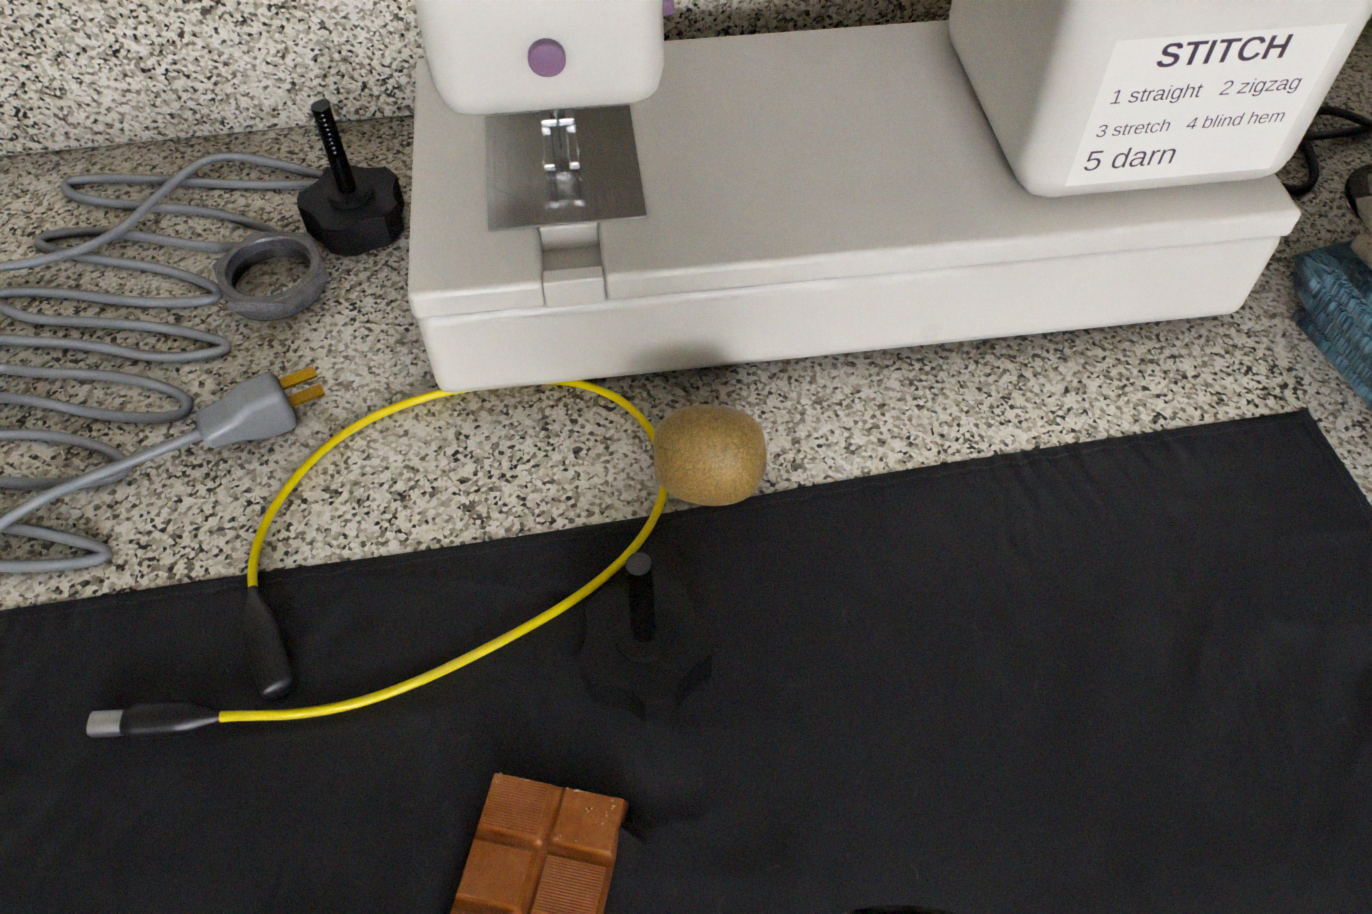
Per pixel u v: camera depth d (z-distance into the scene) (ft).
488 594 1.451
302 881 1.228
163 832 1.259
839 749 1.328
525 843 1.241
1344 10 1.348
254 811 1.275
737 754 1.323
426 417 1.634
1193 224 1.554
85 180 1.935
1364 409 1.662
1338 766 1.322
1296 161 2.018
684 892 1.225
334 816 1.272
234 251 1.779
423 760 1.314
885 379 1.689
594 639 1.337
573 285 1.473
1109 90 1.394
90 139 1.988
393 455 1.591
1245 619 1.441
